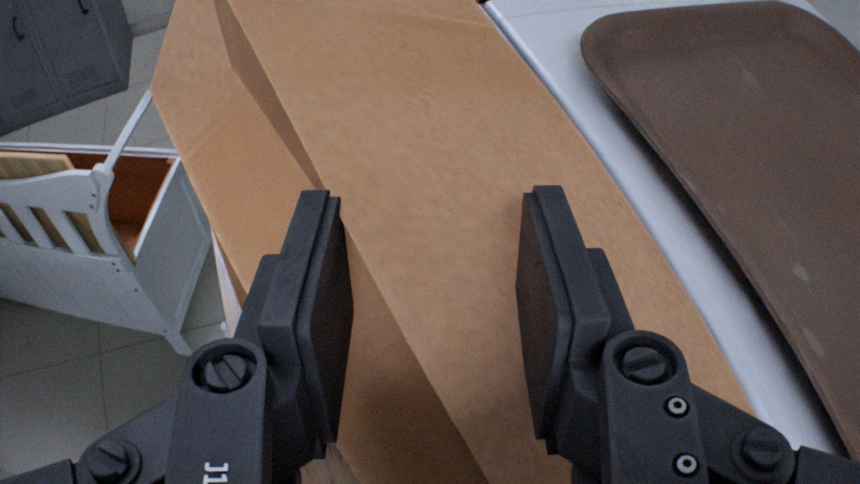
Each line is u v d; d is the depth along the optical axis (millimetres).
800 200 254
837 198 256
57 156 857
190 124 163
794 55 337
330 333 96
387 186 120
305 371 84
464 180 135
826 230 243
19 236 1067
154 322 1311
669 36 324
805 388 197
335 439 95
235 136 155
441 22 184
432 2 189
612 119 287
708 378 146
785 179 262
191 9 154
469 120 153
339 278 107
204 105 161
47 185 883
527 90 185
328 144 118
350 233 108
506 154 152
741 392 155
